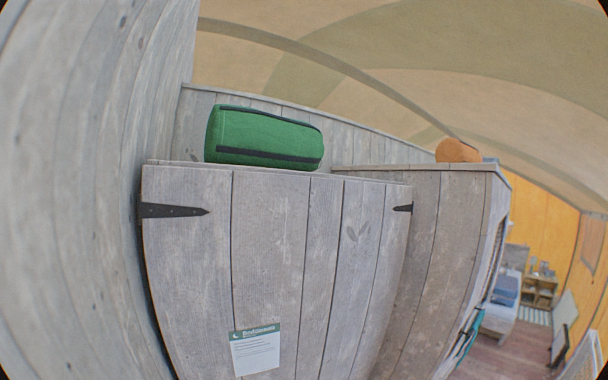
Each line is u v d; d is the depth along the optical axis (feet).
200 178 1.248
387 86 5.180
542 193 6.853
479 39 1.299
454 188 2.122
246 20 2.784
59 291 0.231
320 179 1.729
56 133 0.262
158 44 0.994
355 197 1.955
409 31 1.934
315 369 1.898
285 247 1.599
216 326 1.318
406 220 2.481
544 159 3.232
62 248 0.295
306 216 1.682
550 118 1.507
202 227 1.270
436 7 1.216
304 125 2.165
